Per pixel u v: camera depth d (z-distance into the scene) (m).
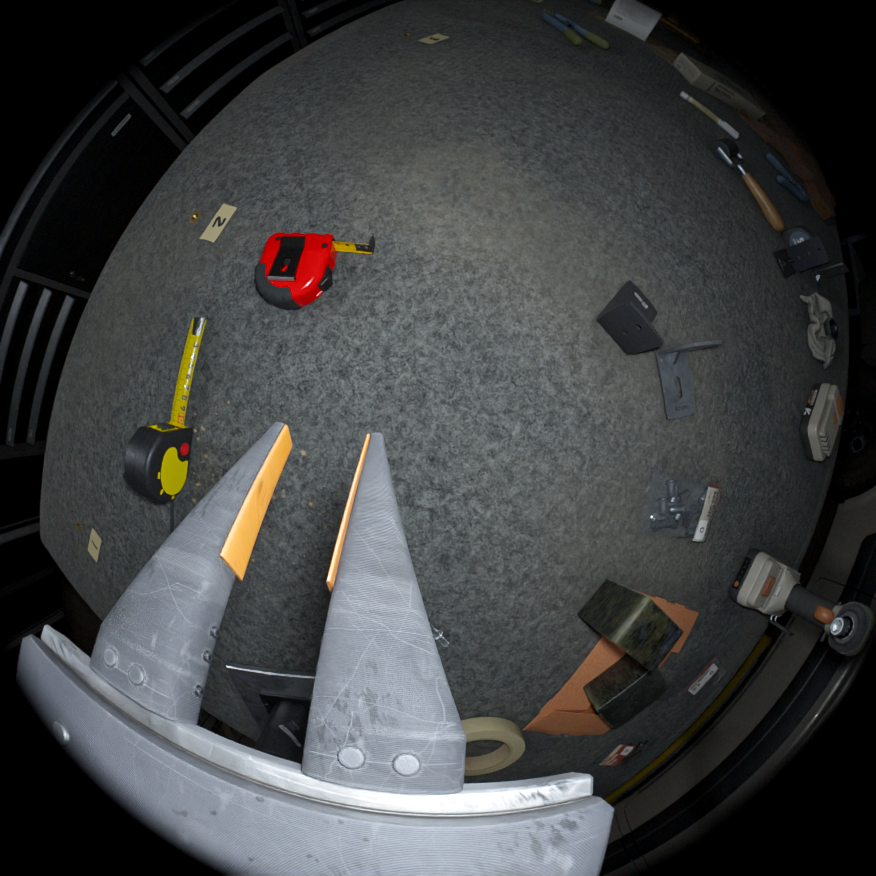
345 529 0.077
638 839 0.466
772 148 0.271
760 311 0.285
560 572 0.290
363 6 0.576
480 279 0.273
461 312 0.274
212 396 0.269
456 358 0.276
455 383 0.277
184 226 0.256
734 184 0.274
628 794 0.797
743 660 0.317
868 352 0.644
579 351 0.279
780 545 0.307
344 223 0.265
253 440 0.273
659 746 0.324
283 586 0.281
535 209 0.270
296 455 0.275
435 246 0.270
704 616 0.304
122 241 0.250
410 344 0.274
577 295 0.276
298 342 0.270
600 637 0.297
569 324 0.278
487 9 0.239
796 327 0.290
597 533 0.289
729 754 0.532
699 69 0.207
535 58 0.254
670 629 0.209
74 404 0.259
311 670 0.287
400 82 0.254
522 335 0.277
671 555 0.295
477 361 0.277
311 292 0.247
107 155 0.409
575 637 0.295
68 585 1.046
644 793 0.731
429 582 0.285
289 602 0.282
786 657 0.637
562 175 0.269
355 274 0.269
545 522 0.286
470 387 0.278
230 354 0.268
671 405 0.282
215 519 0.071
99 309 0.255
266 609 0.282
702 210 0.275
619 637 0.210
